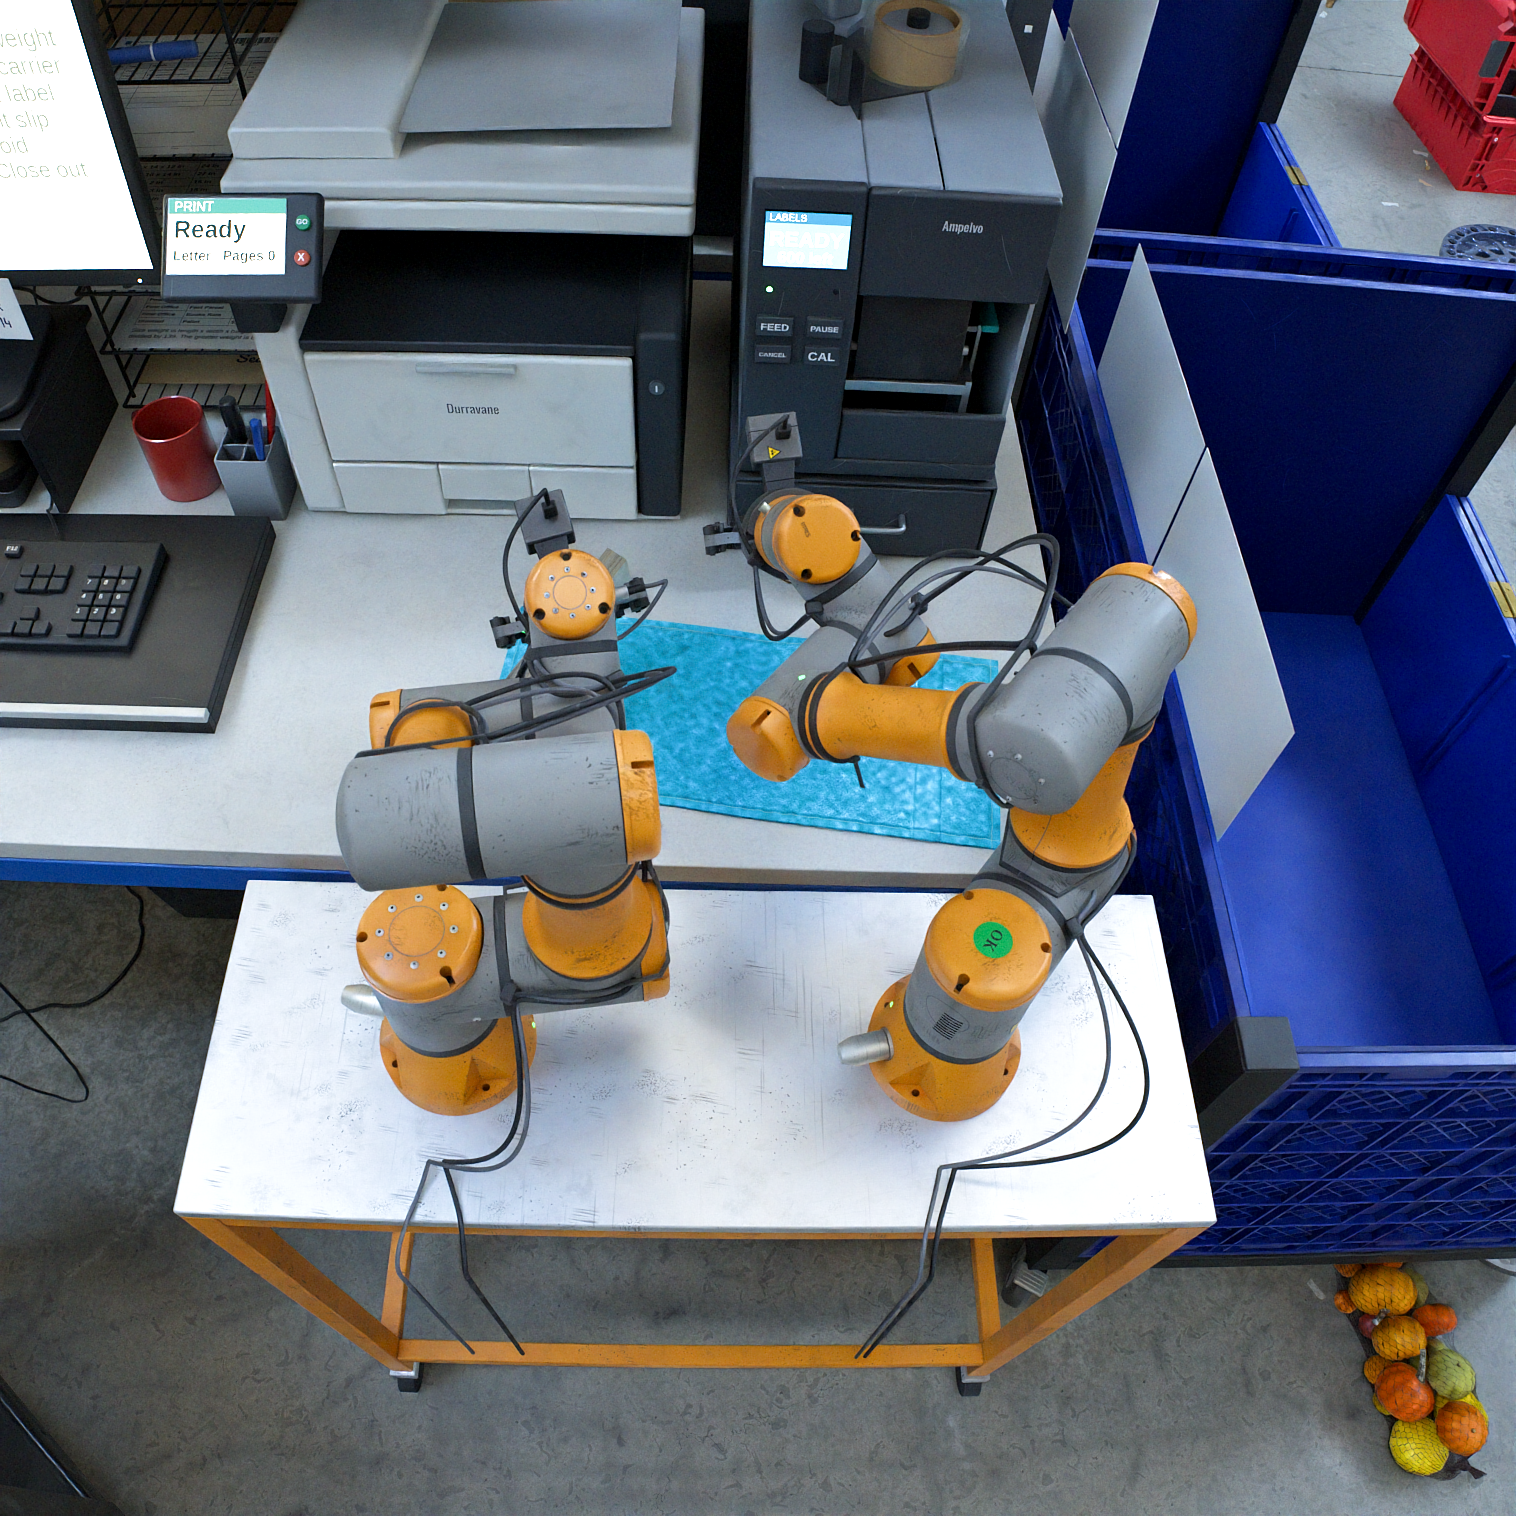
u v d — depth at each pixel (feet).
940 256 3.475
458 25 4.072
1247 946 6.230
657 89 3.775
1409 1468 5.405
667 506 4.478
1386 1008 6.048
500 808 2.134
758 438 3.228
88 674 3.955
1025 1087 3.320
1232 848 6.568
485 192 3.632
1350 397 6.186
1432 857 6.575
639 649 4.215
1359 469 6.589
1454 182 12.281
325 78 3.770
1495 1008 6.037
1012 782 2.332
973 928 2.839
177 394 4.873
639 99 3.738
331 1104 3.224
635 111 3.693
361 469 4.309
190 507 4.563
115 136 3.560
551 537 3.310
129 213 3.749
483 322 3.955
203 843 3.736
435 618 4.283
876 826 3.842
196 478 4.497
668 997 3.439
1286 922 6.317
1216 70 8.750
